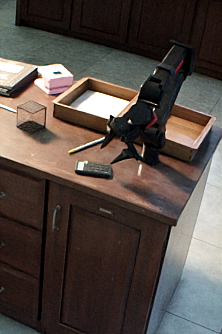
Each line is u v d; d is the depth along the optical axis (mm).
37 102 2037
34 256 1912
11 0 6052
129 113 1521
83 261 1826
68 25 5007
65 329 2059
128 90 2120
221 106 4277
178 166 1799
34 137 1815
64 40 5025
